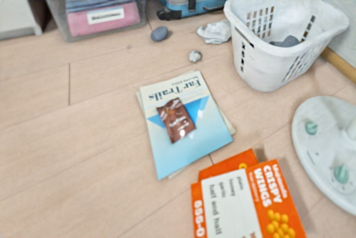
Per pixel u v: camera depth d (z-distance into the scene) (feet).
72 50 2.778
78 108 2.186
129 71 2.642
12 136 1.920
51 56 2.657
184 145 2.009
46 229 1.508
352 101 2.776
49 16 3.243
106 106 2.243
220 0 3.877
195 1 3.505
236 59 2.762
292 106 2.580
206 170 1.669
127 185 1.746
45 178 1.719
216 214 1.466
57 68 2.530
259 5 3.057
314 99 2.586
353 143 2.088
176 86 2.521
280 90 2.750
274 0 3.214
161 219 1.616
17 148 1.854
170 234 1.562
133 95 2.389
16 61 2.535
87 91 2.348
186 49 3.103
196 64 2.899
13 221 1.518
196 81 2.623
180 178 1.831
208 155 2.006
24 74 2.413
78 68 2.570
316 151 2.068
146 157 1.920
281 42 3.312
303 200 1.838
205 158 1.982
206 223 1.424
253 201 1.552
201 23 3.665
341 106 2.543
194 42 3.250
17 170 1.739
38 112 2.106
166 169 1.835
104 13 2.883
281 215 1.506
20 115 2.065
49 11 3.336
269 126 2.329
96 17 2.854
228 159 1.755
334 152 2.065
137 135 2.057
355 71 2.992
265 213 1.508
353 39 2.978
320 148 2.090
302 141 2.141
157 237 1.542
